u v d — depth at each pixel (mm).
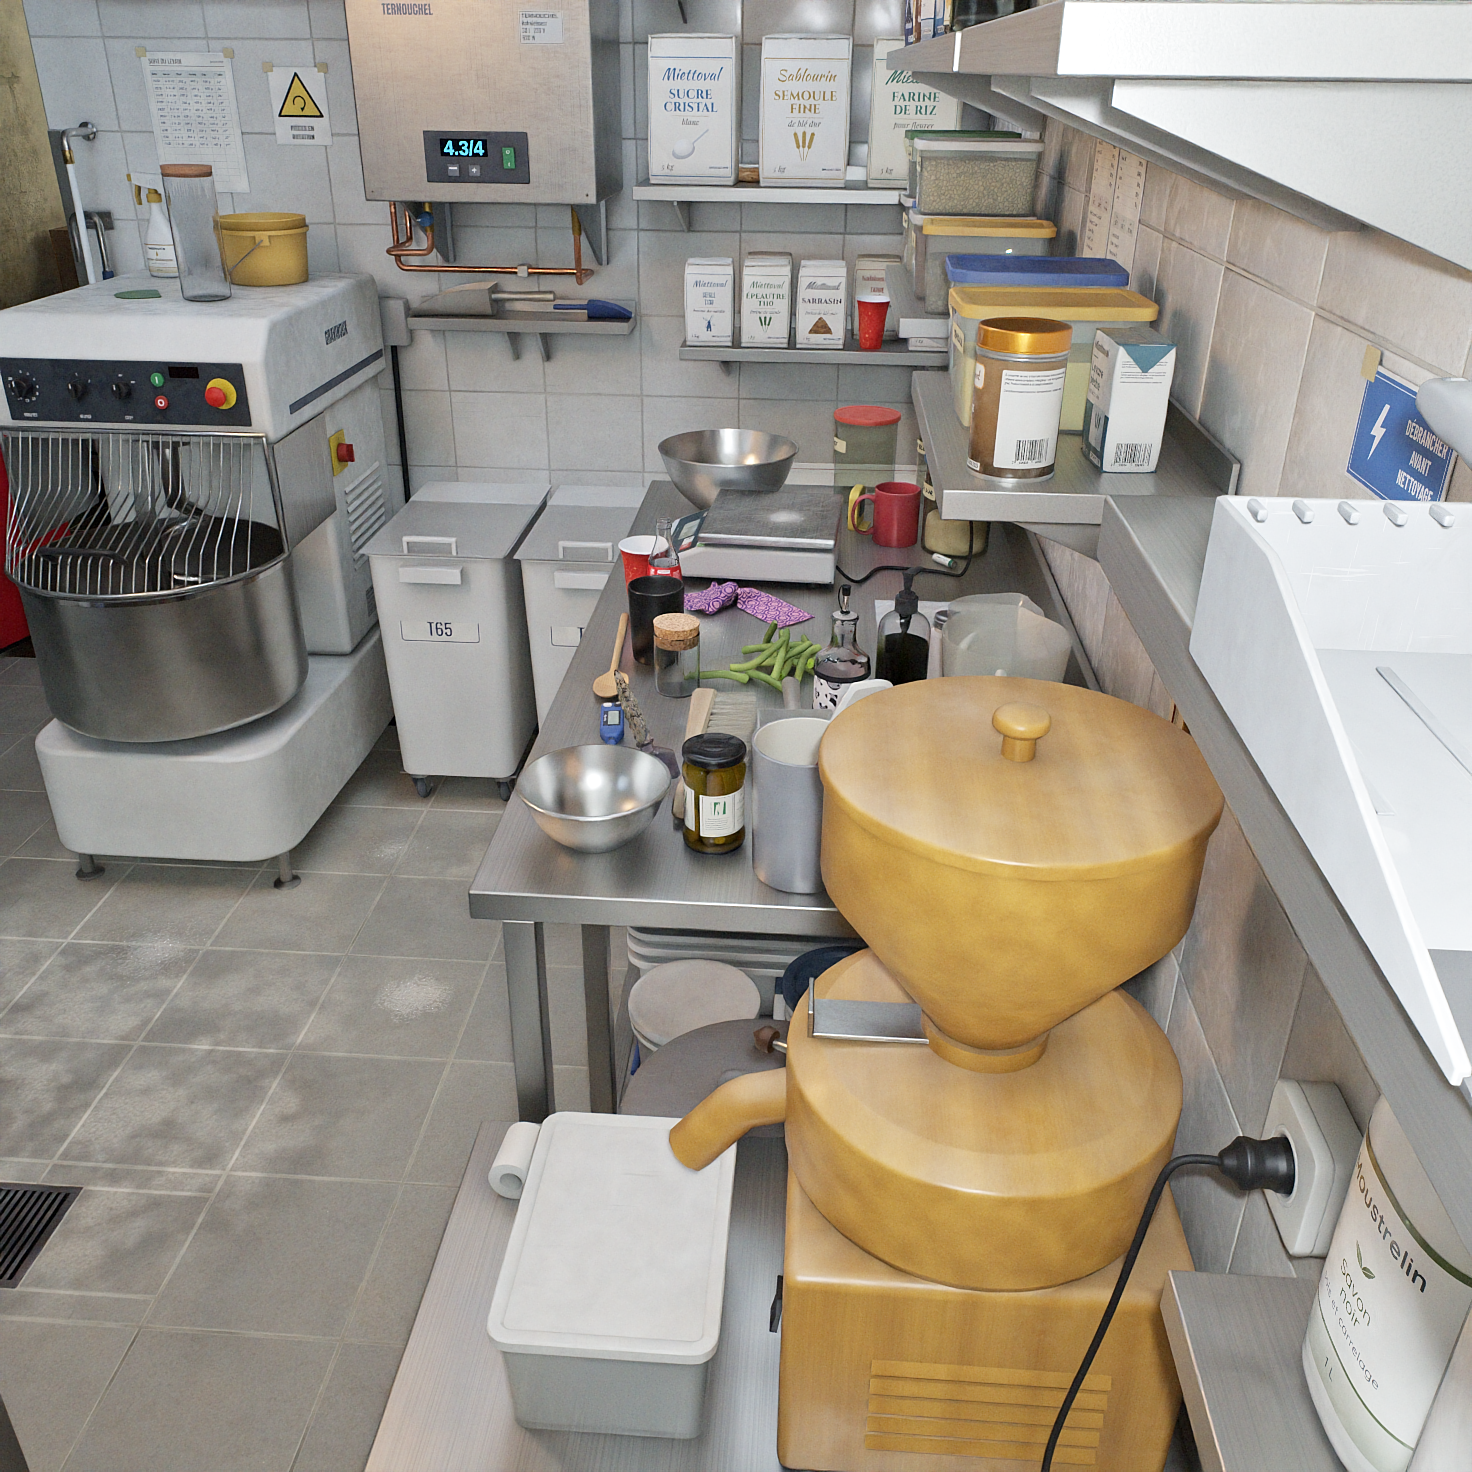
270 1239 2054
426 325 3157
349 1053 2442
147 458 2669
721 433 2561
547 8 2593
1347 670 371
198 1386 1825
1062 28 514
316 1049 2450
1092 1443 1012
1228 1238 1060
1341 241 911
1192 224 1286
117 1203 2116
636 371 3311
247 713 2732
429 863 3024
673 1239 1137
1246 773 349
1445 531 367
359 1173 2178
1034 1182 906
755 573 2102
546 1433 1105
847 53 2725
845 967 1109
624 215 3144
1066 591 1856
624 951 2731
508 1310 1071
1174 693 421
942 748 924
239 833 2797
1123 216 1580
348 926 2800
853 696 1168
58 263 6526
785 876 1328
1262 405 1060
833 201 2819
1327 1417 590
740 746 1368
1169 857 815
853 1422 1027
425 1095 2344
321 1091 2351
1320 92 593
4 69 6194
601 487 3371
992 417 1132
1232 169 862
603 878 1357
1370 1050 267
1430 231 616
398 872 2989
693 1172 1206
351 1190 2145
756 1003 2046
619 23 2958
